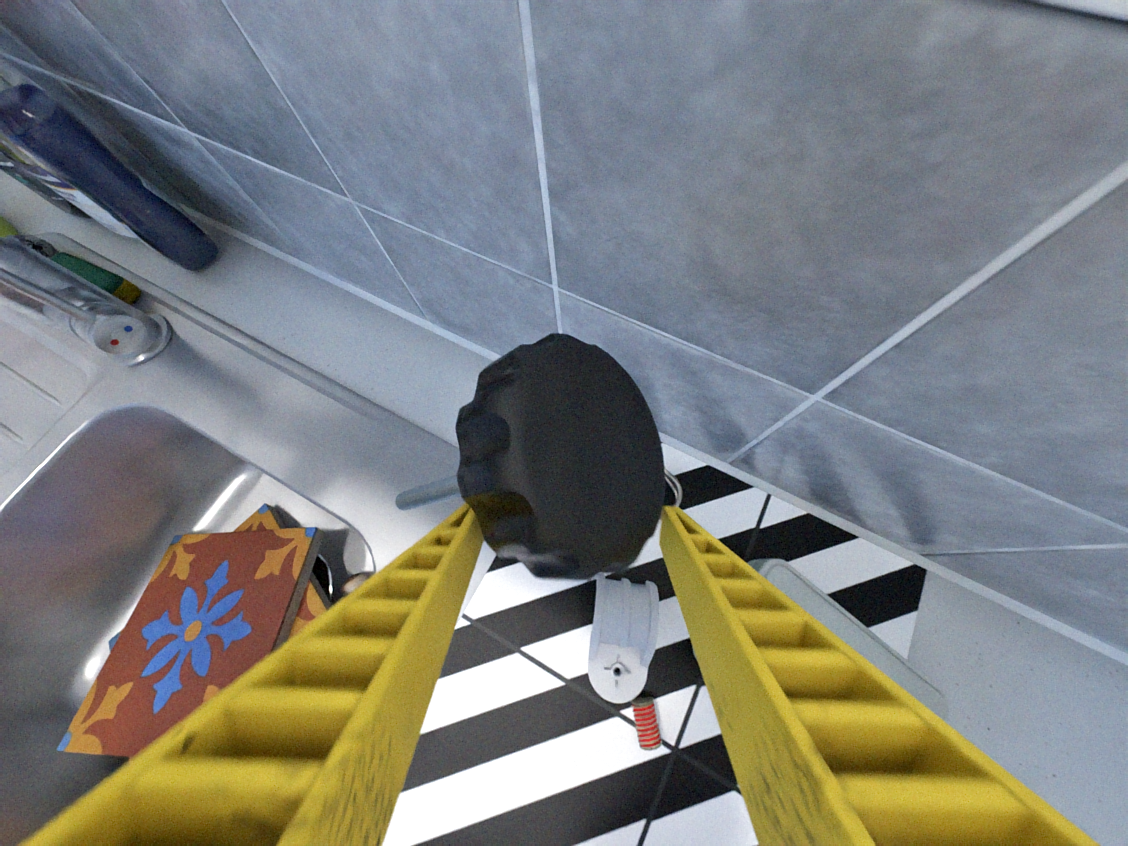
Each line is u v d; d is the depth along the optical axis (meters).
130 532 0.453
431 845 0.265
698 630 0.080
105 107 0.332
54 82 0.339
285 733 0.050
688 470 0.344
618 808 0.268
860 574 0.311
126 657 0.415
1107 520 0.183
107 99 0.318
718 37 0.102
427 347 0.395
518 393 0.083
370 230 0.293
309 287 0.425
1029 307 0.121
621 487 0.096
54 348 0.414
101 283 0.399
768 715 0.053
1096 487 0.168
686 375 0.249
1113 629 0.263
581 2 0.110
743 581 0.078
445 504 0.340
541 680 0.295
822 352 0.178
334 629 0.065
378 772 0.051
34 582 0.394
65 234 0.464
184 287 0.431
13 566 0.375
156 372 0.395
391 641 0.060
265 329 0.409
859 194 0.117
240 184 0.332
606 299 0.222
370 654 0.058
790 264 0.148
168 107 0.278
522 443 0.079
